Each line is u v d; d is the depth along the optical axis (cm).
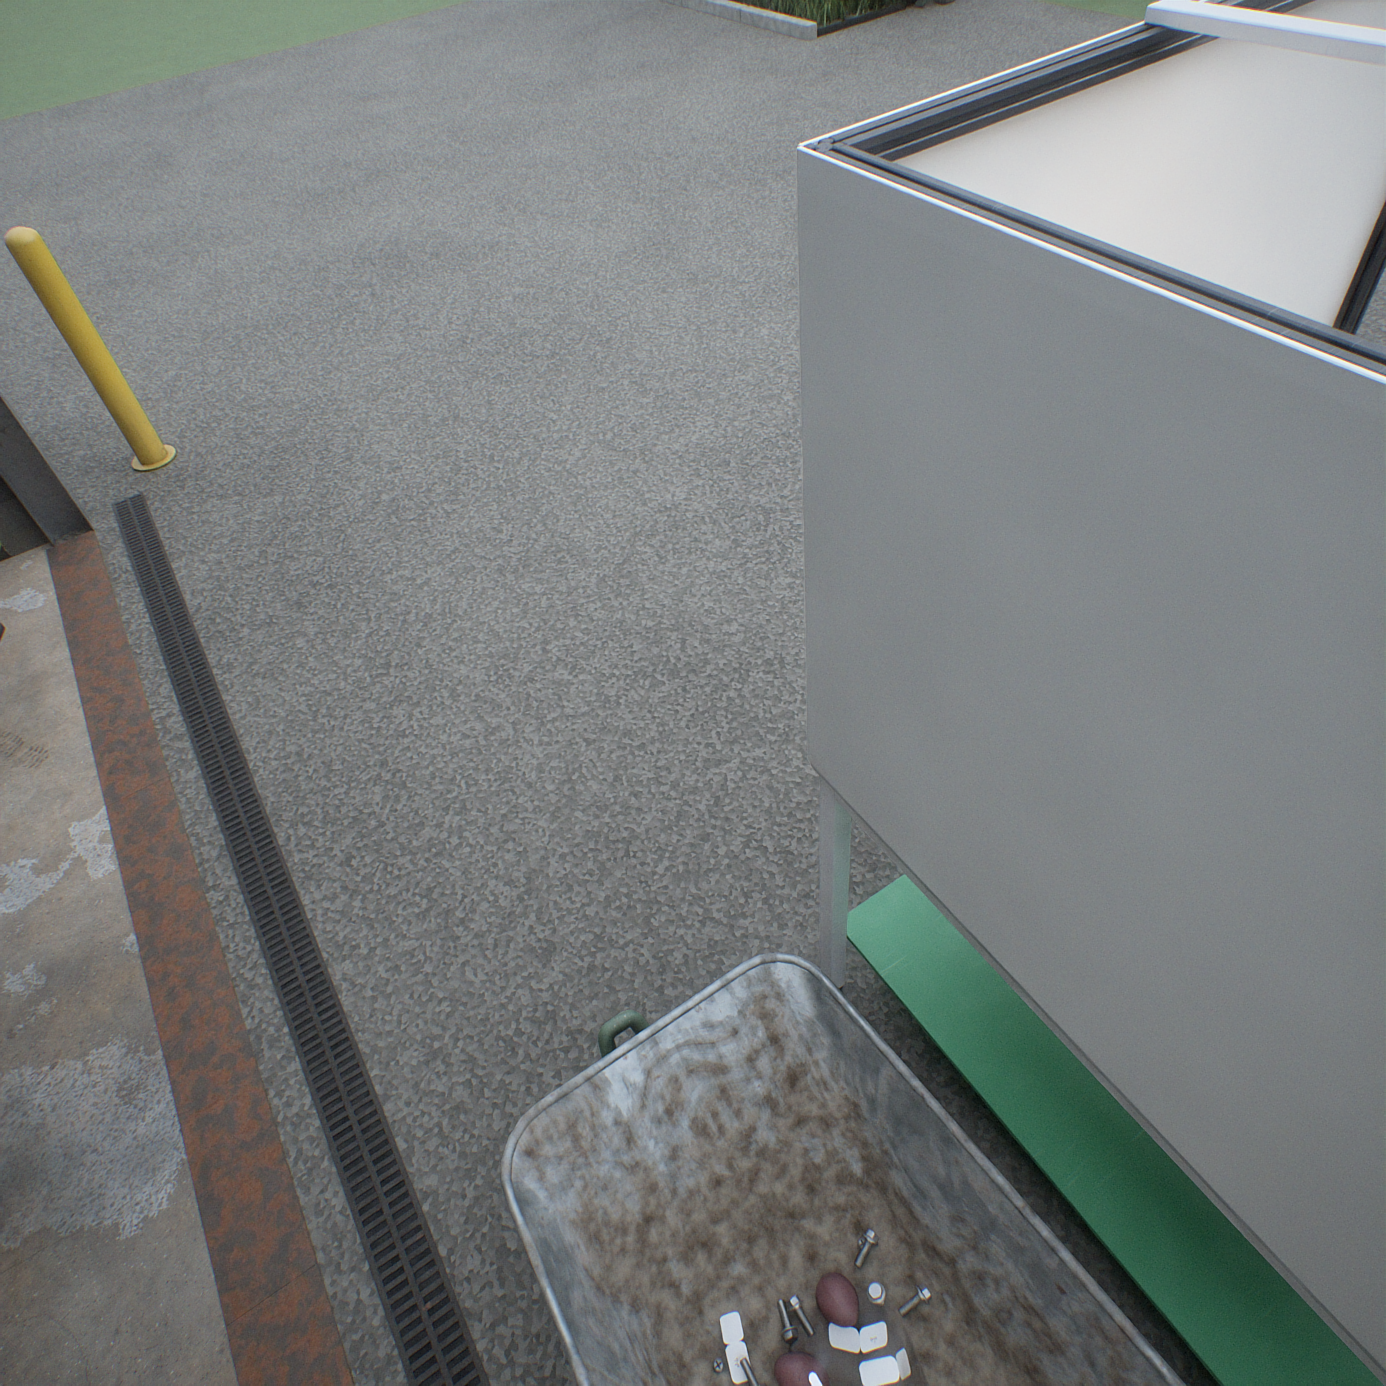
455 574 317.8
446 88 715.2
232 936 231.6
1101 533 75.5
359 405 401.7
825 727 139.2
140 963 228.7
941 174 97.1
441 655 291.8
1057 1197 175.9
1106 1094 164.8
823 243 88.9
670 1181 140.0
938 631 102.1
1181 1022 95.9
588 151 588.1
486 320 443.7
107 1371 172.4
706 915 222.7
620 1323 129.5
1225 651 70.1
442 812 250.9
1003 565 87.7
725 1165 142.7
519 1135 133.8
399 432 383.4
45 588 335.7
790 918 220.0
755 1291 140.4
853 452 100.5
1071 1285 117.3
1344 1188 86.0
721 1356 135.5
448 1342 169.8
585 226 507.9
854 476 102.5
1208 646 71.3
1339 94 126.3
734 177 534.1
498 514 338.3
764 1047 146.8
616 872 233.1
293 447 384.1
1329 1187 87.8
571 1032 206.7
